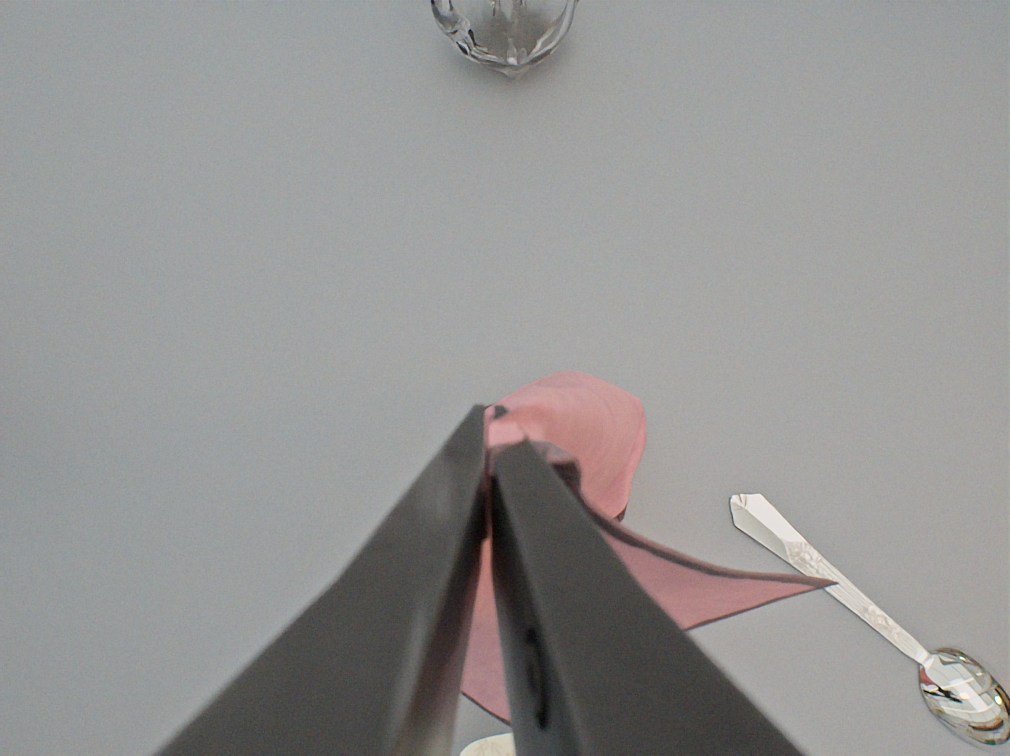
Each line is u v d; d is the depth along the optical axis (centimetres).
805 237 37.9
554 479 7.9
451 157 40.7
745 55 42.0
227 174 41.2
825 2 42.9
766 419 34.8
